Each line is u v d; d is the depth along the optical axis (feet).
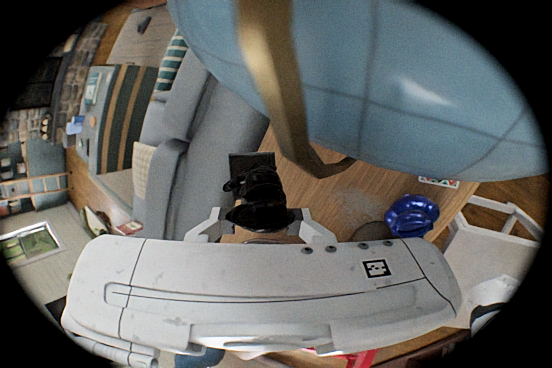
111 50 6.087
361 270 0.342
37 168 9.097
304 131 0.187
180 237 2.078
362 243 0.394
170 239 2.155
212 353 2.192
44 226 9.752
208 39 0.195
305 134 0.192
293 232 0.529
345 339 0.220
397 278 0.320
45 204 10.570
